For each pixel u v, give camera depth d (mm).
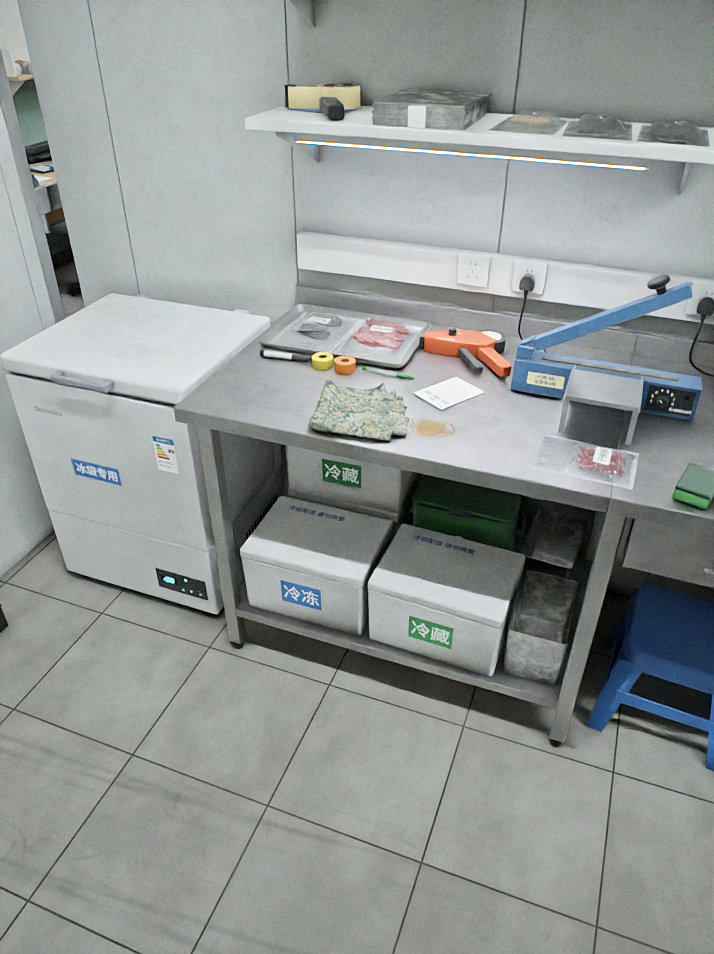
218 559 1991
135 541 2214
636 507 1389
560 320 1966
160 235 2276
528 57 1655
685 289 1504
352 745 1925
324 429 1580
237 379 1800
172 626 2275
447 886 1624
